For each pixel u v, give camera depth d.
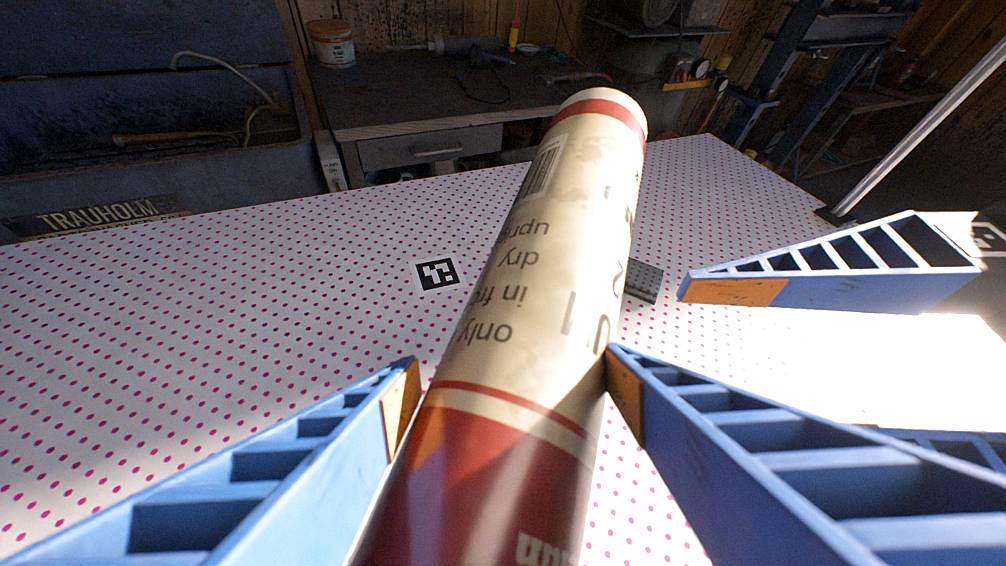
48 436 0.385
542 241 0.113
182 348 0.466
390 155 0.987
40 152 0.977
